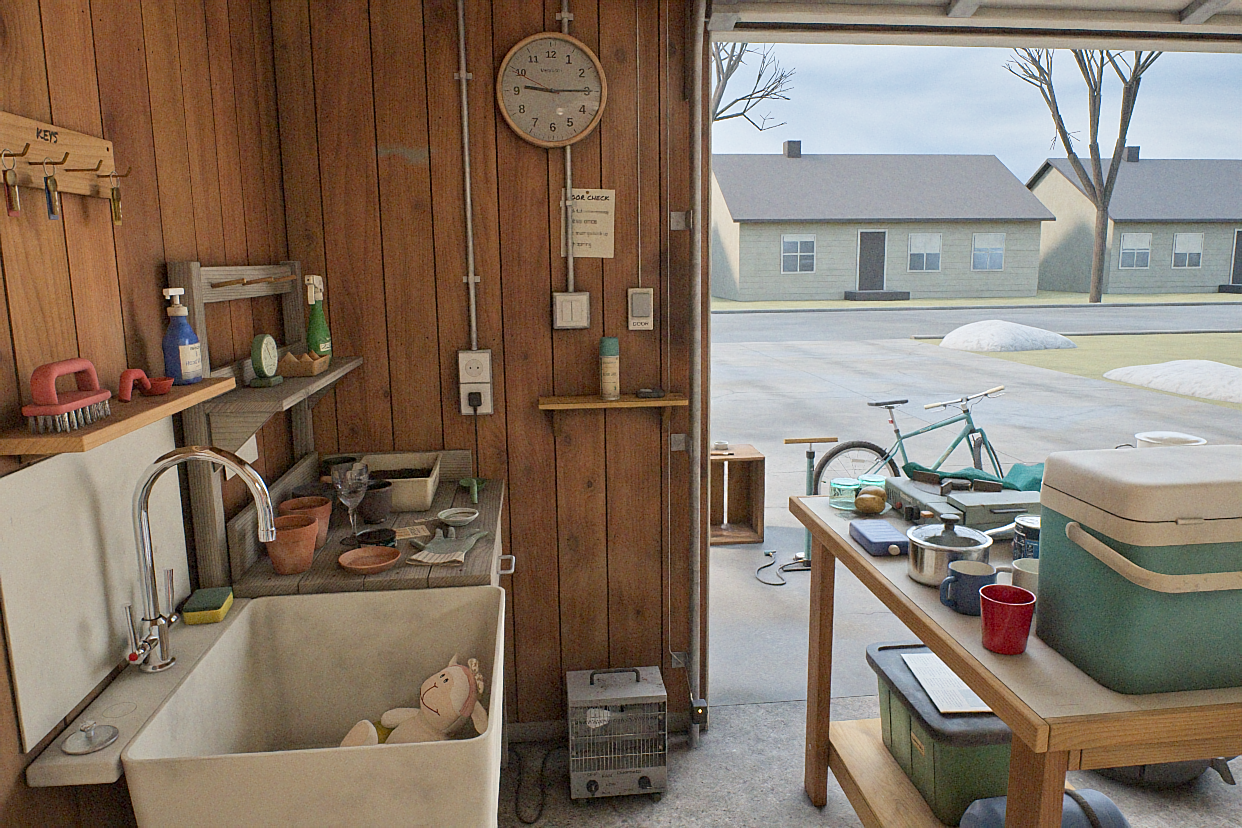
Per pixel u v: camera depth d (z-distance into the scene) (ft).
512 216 7.811
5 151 3.459
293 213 7.610
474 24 7.496
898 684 6.764
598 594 8.521
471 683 4.752
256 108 6.875
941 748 6.205
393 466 7.686
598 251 7.940
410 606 5.434
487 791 3.822
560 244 7.900
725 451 14.889
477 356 7.865
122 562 4.414
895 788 6.807
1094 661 4.208
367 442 8.024
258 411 5.185
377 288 7.795
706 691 8.824
